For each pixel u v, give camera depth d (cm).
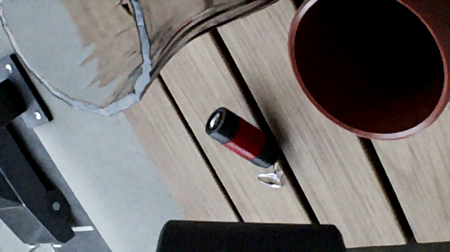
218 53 44.9
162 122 52.2
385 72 33.9
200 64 46.4
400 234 44.5
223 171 51.3
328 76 31.9
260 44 42.4
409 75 33.7
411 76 33.6
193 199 55.5
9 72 64.9
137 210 66.2
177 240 13.8
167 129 52.4
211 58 45.5
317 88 31.1
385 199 43.6
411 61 34.9
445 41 25.4
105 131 61.8
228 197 53.1
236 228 14.3
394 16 35.3
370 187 43.8
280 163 47.5
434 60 34.5
